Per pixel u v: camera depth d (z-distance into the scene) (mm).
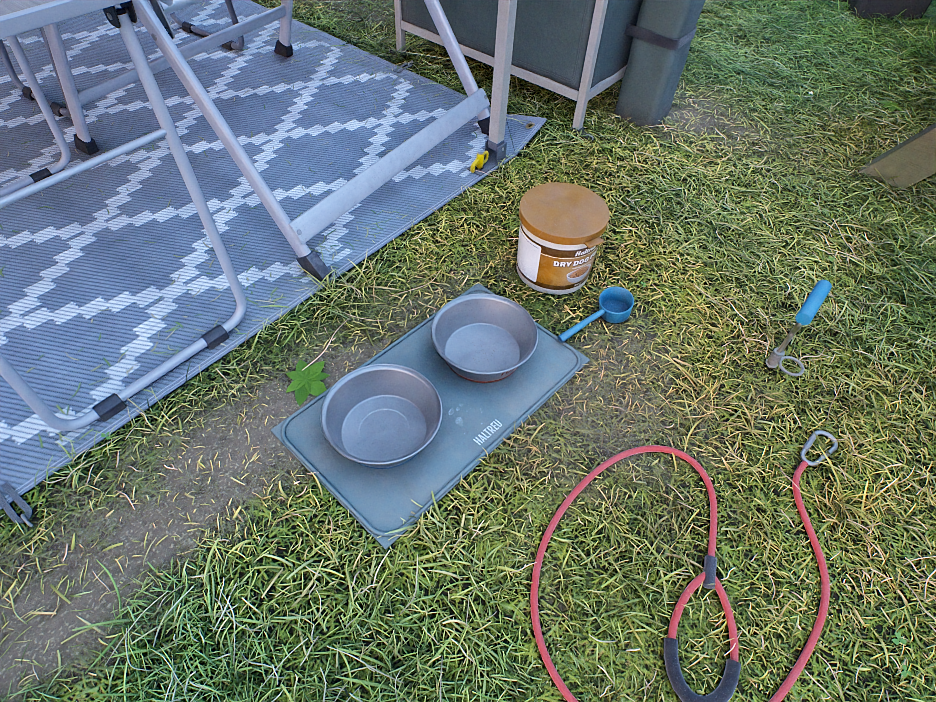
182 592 707
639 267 1104
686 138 1419
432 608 707
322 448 835
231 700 626
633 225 1195
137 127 1345
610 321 1013
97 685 640
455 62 1306
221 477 803
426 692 631
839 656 691
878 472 841
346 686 647
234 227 1132
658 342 995
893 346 998
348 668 655
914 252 1168
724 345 974
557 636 693
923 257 1155
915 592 738
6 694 630
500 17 1085
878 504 819
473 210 1204
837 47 1783
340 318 1000
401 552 745
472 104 1302
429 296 1039
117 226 1122
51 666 649
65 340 940
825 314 1055
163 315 981
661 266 1119
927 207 1281
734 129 1454
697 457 856
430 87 1516
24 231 1102
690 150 1377
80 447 821
